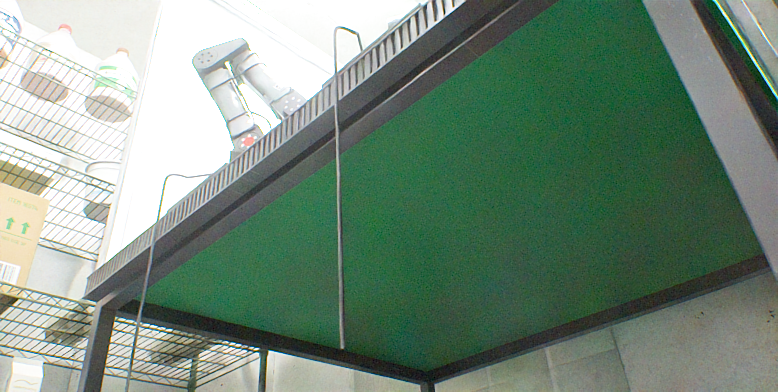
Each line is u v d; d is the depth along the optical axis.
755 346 1.277
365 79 0.677
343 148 0.775
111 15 2.358
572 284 1.272
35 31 2.362
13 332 1.819
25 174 1.713
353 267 1.136
